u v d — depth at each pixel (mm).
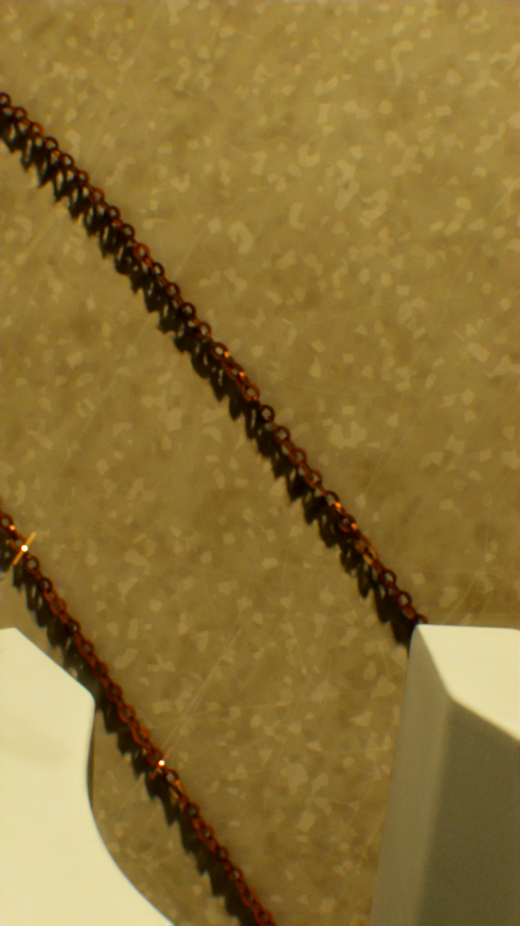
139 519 235
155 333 234
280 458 227
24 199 241
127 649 236
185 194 232
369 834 223
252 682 229
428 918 152
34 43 240
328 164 224
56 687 141
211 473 231
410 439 220
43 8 240
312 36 224
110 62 236
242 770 230
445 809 146
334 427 224
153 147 233
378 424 222
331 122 223
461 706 142
